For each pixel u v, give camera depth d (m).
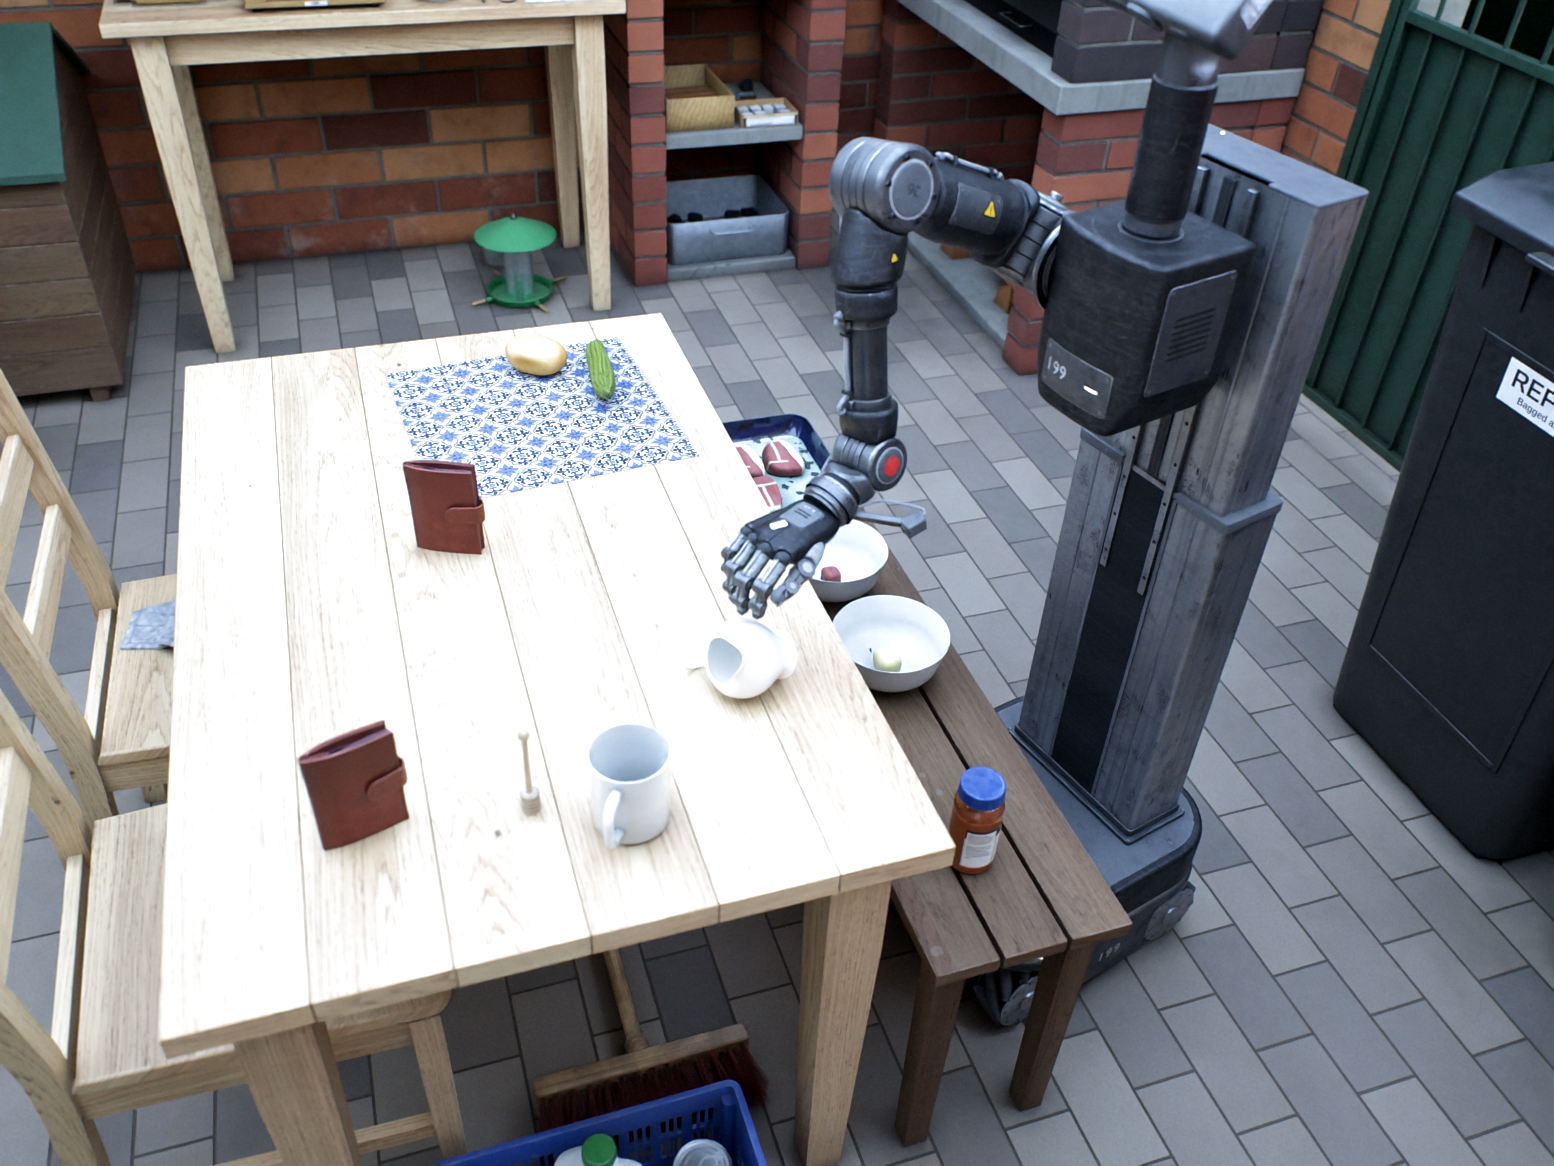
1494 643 2.106
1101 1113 1.865
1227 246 1.375
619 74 3.584
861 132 4.251
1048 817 1.692
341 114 3.707
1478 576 2.108
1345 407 3.334
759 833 1.315
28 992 1.945
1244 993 2.033
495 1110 1.830
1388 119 3.040
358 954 1.184
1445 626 2.203
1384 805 2.357
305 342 3.516
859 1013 1.553
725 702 1.462
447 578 1.613
